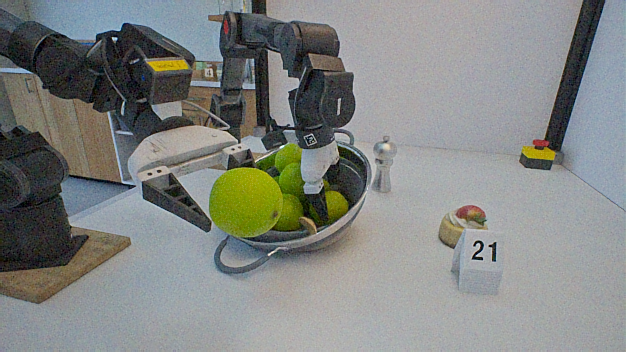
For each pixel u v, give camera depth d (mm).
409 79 1128
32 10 2939
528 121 1077
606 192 788
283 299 428
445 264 510
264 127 1277
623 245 578
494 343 370
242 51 726
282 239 494
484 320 402
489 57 1044
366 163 572
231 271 463
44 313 394
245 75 2294
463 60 1066
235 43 670
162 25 2616
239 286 449
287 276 472
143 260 500
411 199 744
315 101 435
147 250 525
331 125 444
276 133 536
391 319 400
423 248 552
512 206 722
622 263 526
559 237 599
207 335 370
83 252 489
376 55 1129
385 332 381
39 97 2685
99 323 382
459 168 967
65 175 476
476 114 1111
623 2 813
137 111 364
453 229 546
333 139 528
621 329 394
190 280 459
